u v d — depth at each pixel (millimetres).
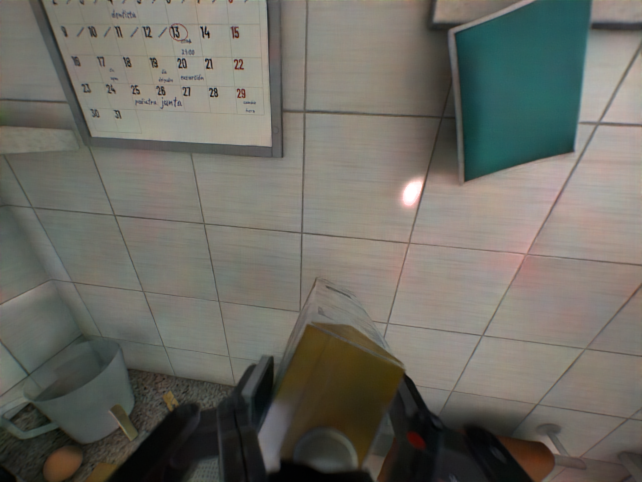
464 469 85
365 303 367
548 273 304
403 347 400
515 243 292
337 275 351
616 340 336
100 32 245
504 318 345
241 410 97
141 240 371
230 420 92
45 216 376
